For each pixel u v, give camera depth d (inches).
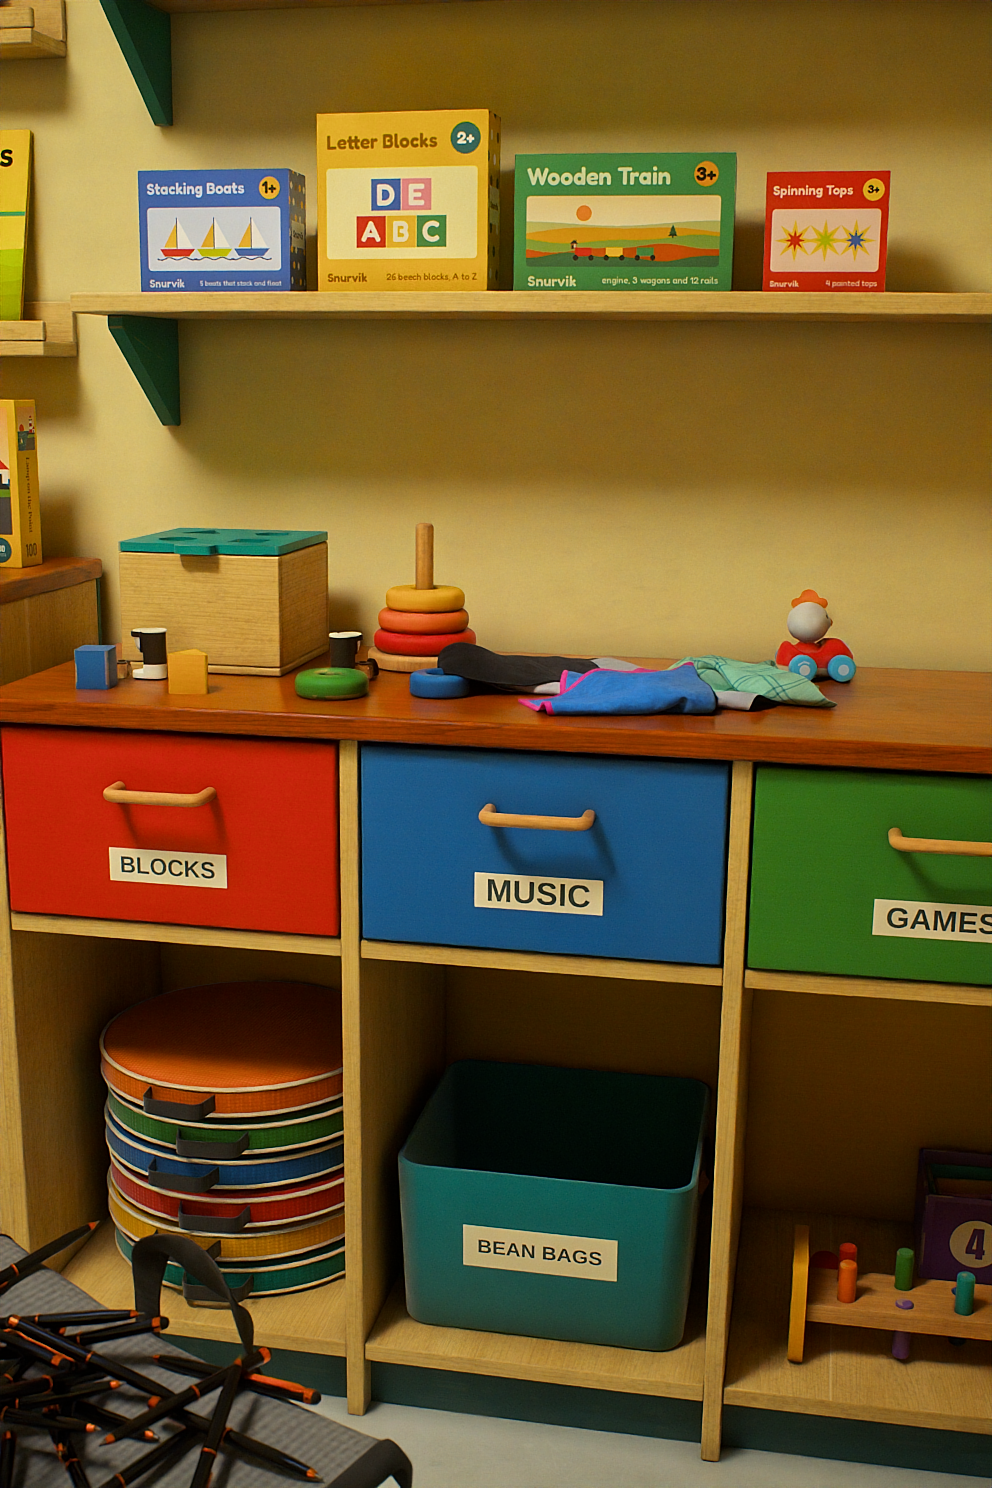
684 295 67.14
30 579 75.52
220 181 73.21
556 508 78.73
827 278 69.26
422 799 64.93
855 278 69.00
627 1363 69.79
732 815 62.73
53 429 82.82
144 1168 74.32
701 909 63.66
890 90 71.90
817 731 62.31
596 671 67.96
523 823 62.57
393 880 65.90
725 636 78.45
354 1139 68.81
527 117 75.14
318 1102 73.57
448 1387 71.85
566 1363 69.76
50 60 78.85
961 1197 75.04
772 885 62.91
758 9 72.24
